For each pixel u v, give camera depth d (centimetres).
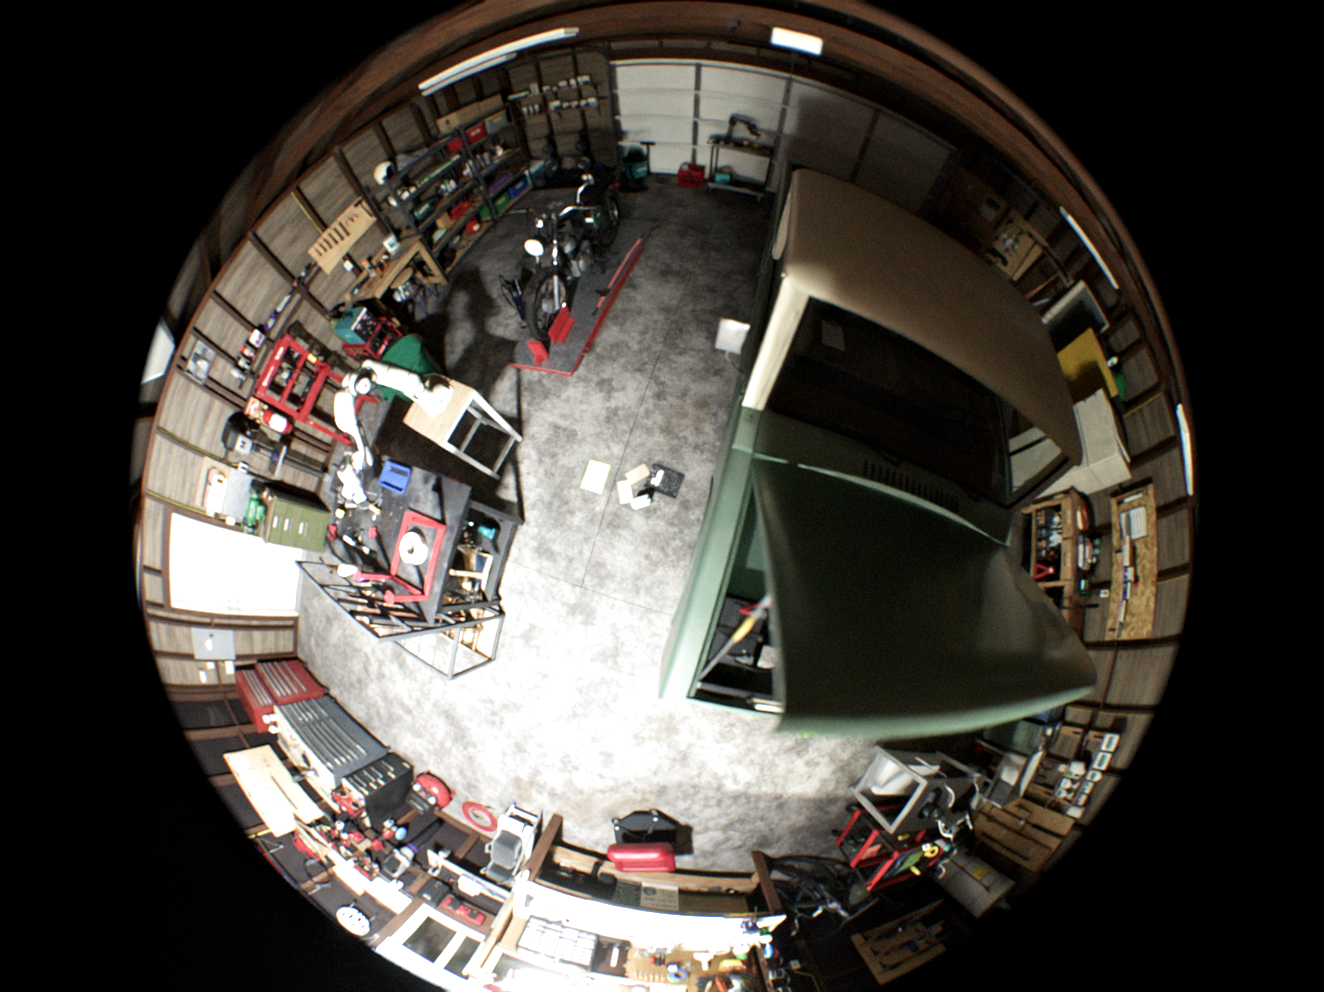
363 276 203.7
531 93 182.9
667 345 268.8
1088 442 119.4
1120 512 90.4
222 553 102.6
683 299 281.3
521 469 245.8
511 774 191.2
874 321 78.4
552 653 216.2
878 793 159.7
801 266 76.5
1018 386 69.3
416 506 147.9
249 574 142.3
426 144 157.7
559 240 199.4
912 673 39.2
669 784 192.3
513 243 312.7
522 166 314.2
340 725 161.2
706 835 178.4
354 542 141.4
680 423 252.5
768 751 197.5
